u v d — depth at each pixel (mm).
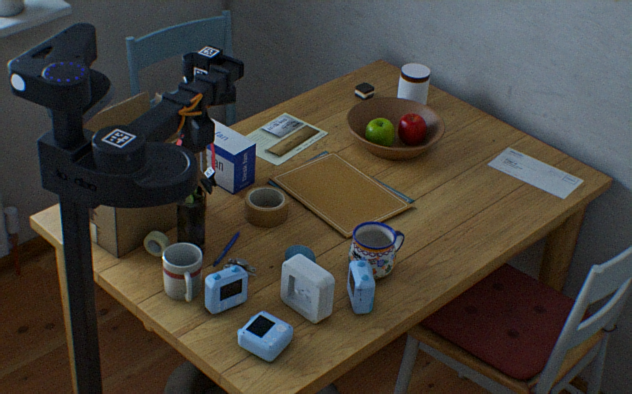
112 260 2362
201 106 1971
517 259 3114
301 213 2539
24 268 3460
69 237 1849
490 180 2693
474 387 3140
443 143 2820
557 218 2594
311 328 2221
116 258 2369
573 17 2655
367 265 2263
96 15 3254
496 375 2543
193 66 2088
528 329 2634
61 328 3246
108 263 2353
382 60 3167
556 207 2615
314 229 2492
